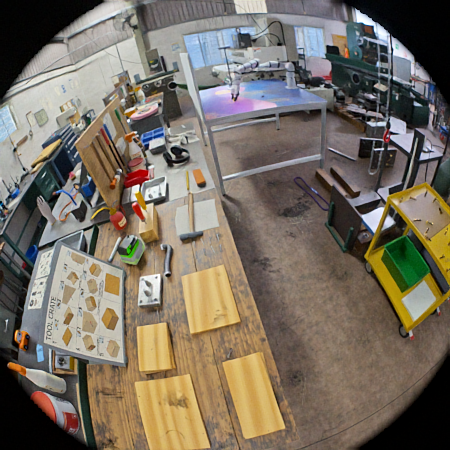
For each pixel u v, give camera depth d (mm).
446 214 920
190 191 1303
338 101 3709
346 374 1114
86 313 688
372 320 1313
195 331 723
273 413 482
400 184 1797
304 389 1125
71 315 633
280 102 1959
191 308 785
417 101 3282
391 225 1623
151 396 572
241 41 3255
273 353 1346
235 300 795
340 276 1620
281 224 2088
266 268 1809
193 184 1345
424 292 1142
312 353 1284
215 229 1042
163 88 4185
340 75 4576
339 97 3614
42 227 2605
